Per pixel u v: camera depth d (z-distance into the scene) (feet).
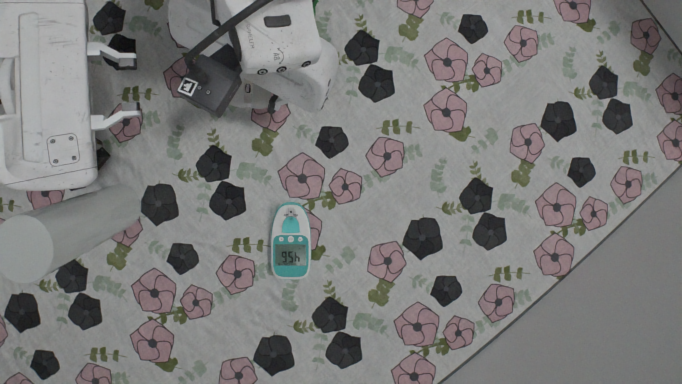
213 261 1.748
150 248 1.750
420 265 1.750
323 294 1.739
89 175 0.908
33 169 0.835
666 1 1.738
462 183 1.778
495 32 1.832
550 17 1.839
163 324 1.724
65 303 1.728
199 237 1.755
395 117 1.799
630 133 1.799
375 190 1.775
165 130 1.790
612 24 1.839
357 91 1.807
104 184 1.770
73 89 0.916
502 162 1.786
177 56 1.816
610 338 1.332
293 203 1.709
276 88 1.099
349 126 1.795
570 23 1.837
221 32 0.672
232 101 1.298
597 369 1.268
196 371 1.709
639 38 1.834
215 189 1.772
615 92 1.813
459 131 1.796
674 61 1.827
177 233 1.756
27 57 0.873
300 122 1.796
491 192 1.776
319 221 1.763
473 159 1.787
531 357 1.502
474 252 1.755
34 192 1.765
